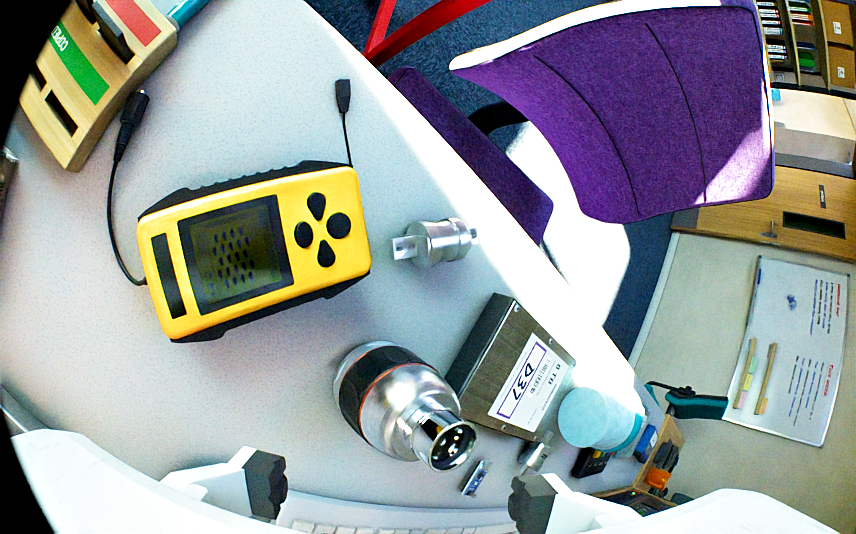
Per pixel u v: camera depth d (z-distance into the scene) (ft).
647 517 0.205
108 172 0.267
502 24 3.708
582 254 5.910
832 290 5.618
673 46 0.898
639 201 1.826
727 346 7.198
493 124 2.246
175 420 0.403
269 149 0.480
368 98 0.584
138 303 0.349
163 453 0.375
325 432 0.644
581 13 0.886
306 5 0.431
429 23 1.542
